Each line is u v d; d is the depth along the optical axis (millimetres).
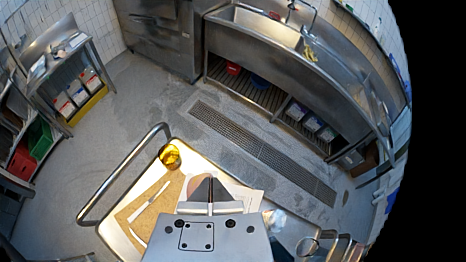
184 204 108
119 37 2096
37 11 721
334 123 828
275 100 1707
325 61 999
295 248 269
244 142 1417
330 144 1248
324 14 769
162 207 436
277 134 1434
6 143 559
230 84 1882
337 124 801
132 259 311
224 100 1733
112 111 1705
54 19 1013
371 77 535
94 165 1302
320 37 969
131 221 391
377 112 399
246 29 1007
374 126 394
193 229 80
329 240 521
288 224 346
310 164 1170
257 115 1592
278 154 1319
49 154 1325
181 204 108
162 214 96
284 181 1129
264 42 977
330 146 1232
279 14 1192
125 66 2216
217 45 1329
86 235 840
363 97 635
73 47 1062
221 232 75
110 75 2117
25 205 758
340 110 722
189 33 1257
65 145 1422
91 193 1122
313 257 386
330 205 810
